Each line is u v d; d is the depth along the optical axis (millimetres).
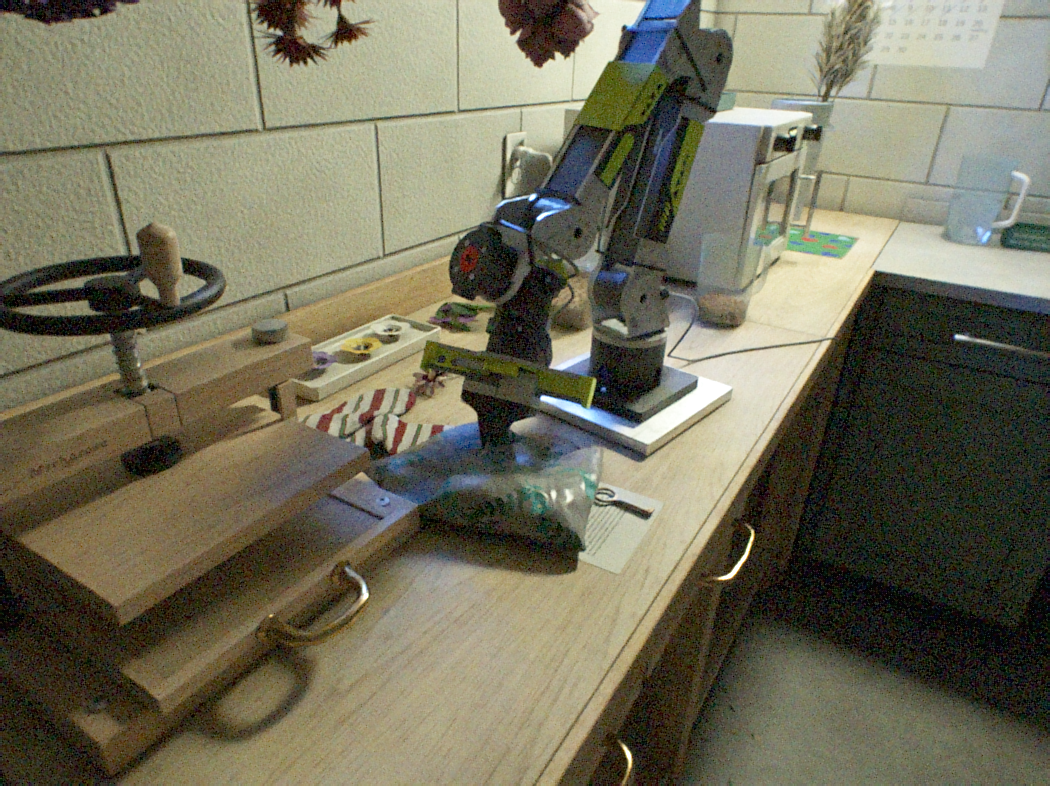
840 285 1397
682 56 703
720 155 1227
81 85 671
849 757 1470
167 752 447
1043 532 1557
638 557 633
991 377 1495
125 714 436
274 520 516
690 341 1103
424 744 458
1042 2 1653
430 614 561
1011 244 1716
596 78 1528
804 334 1148
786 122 1257
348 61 937
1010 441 1530
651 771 1265
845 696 1609
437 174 1158
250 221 874
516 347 712
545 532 623
